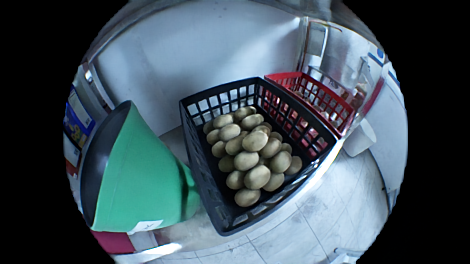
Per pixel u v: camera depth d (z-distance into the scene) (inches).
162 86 14.50
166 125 20.97
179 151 17.48
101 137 4.55
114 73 6.29
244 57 17.75
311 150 15.63
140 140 4.36
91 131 5.01
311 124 11.09
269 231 14.81
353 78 12.07
